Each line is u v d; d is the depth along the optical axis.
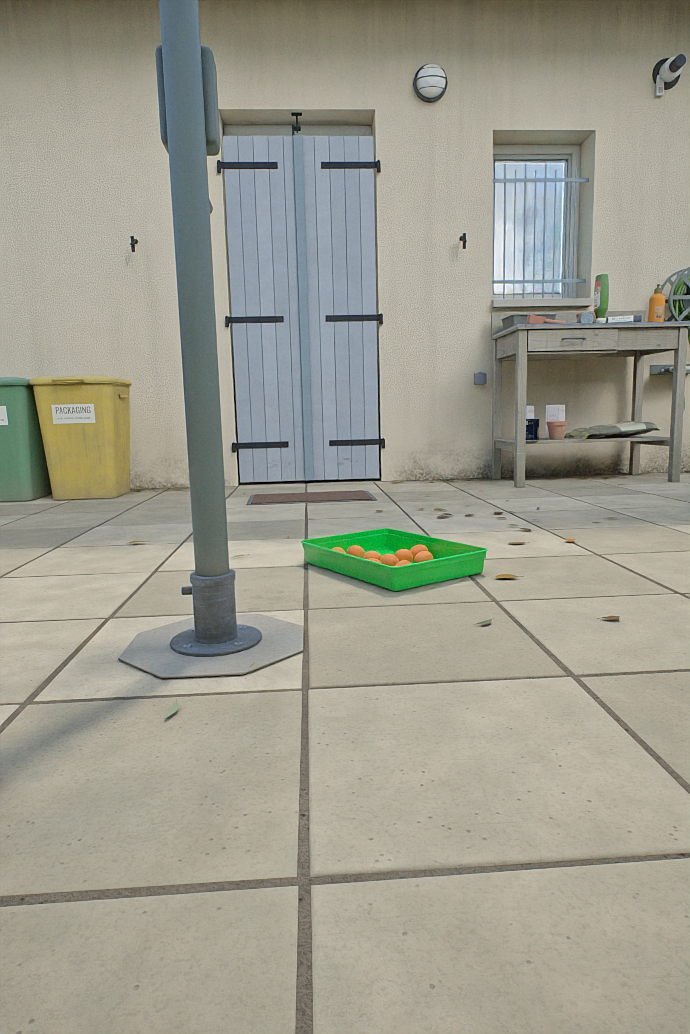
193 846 0.624
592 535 2.109
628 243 3.853
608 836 0.620
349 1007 0.449
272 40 3.563
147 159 3.616
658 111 3.749
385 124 3.666
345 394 3.886
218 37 3.544
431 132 3.688
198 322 1.066
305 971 0.481
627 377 3.977
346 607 1.391
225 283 3.743
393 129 3.673
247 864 0.597
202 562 1.130
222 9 3.524
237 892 0.561
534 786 0.706
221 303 3.759
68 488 3.407
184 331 1.073
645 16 3.666
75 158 3.592
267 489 3.701
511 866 0.587
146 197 3.646
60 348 3.741
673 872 0.570
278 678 1.019
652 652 1.087
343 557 1.633
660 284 3.902
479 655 1.090
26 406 3.339
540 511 2.649
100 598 1.503
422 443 3.959
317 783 0.722
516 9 3.617
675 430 3.483
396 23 3.590
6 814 0.682
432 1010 0.445
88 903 0.553
